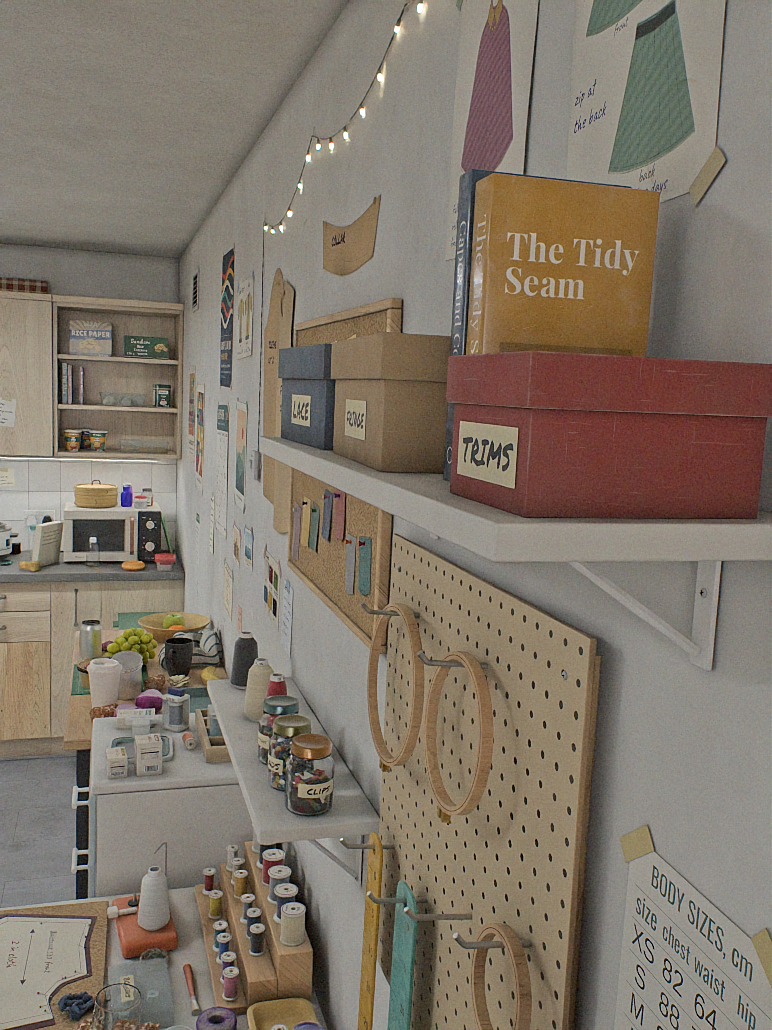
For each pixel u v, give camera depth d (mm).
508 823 876
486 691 873
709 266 630
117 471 4931
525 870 841
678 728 661
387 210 1337
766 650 575
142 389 4896
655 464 508
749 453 523
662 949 678
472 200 635
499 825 896
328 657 1672
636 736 713
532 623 829
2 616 4329
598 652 767
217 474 3255
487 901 923
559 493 495
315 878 1764
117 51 1839
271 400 2228
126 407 4618
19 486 4809
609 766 750
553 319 623
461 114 1059
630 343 641
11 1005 1591
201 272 3807
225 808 2036
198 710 2320
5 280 4492
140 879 2007
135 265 4819
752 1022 586
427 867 1092
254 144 2491
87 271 4761
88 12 1652
